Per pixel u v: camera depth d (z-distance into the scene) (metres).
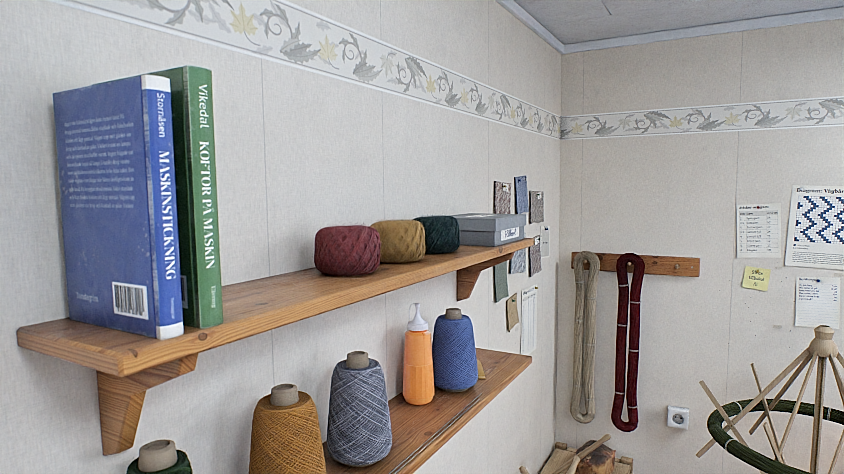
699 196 1.885
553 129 2.019
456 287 1.325
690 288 1.926
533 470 1.969
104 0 0.550
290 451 0.652
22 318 0.497
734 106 1.806
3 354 0.484
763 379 1.836
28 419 0.504
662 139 1.928
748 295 1.836
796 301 1.766
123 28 0.570
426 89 1.153
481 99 1.414
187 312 0.489
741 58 1.783
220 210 0.691
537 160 1.862
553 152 2.033
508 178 1.616
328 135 0.875
